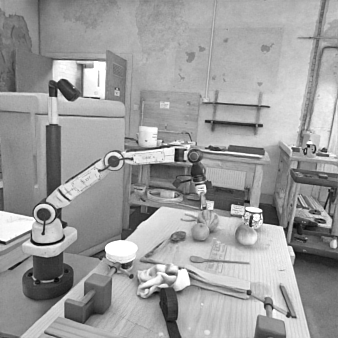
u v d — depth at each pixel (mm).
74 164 2080
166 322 672
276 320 595
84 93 5902
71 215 2128
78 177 935
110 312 694
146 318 683
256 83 4016
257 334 576
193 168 934
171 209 1470
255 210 1314
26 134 1928
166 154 939
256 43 3927
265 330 569
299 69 3832
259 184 2500
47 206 929
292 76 3871
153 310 713
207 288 814
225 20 3989
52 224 953
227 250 1064
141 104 4540
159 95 4430
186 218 1359
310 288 2159
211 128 4306
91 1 4498
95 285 672
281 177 4041
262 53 3927
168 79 4364
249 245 1118
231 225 1313
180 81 4317
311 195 3970
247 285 818
